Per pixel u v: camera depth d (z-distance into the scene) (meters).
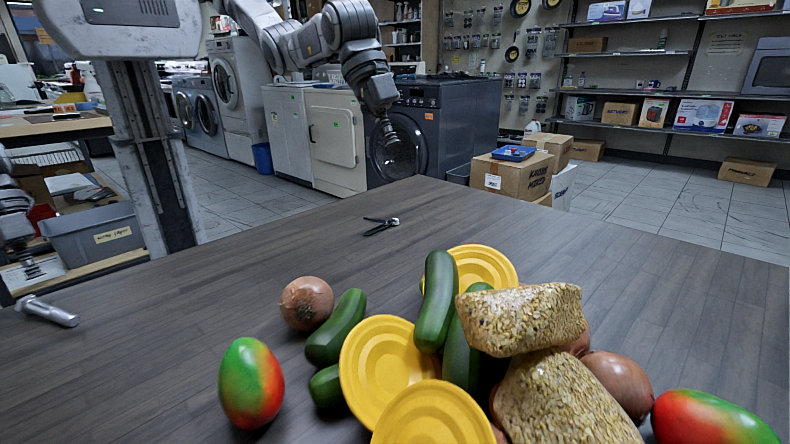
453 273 0.460
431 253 0.490
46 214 2.094
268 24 0.779
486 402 0.397
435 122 2.180
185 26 0.825
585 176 3.636
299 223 0.853
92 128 1.572
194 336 0.502
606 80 4.141
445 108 2.164
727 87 3.484
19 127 1.373
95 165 4.420
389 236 0.780
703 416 0.303
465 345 0.374
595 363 0.357
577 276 0.623
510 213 0.885
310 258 0.698
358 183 2.888
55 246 1.670
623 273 0.629
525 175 1.923
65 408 0.399
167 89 5.281
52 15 0.683
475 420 0.283
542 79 4.586
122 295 0.596
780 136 3.133
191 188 1.114
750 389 0.406
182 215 1.104
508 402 0.304
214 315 0.544
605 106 3.884
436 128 2.188
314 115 2.960
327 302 0.488
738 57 3.372
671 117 3.844
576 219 0.844
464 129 2.377
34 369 0.452
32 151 5.247
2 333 0.515
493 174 2.001
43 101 2.886
